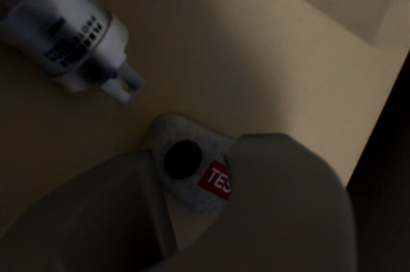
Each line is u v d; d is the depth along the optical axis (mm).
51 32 108
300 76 210
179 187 172
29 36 108
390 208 292
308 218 72
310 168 92
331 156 254
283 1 185
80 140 153
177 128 160
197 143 168
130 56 152
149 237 123
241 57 183
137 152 136
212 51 173
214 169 179
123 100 139
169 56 162
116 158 133
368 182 308
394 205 290
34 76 135
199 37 166
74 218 89
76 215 90
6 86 132
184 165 164
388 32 240
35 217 92
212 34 169
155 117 168
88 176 116
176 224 199
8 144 139
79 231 91
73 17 109
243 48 182
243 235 71
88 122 152
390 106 305
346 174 272
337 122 244
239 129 199
